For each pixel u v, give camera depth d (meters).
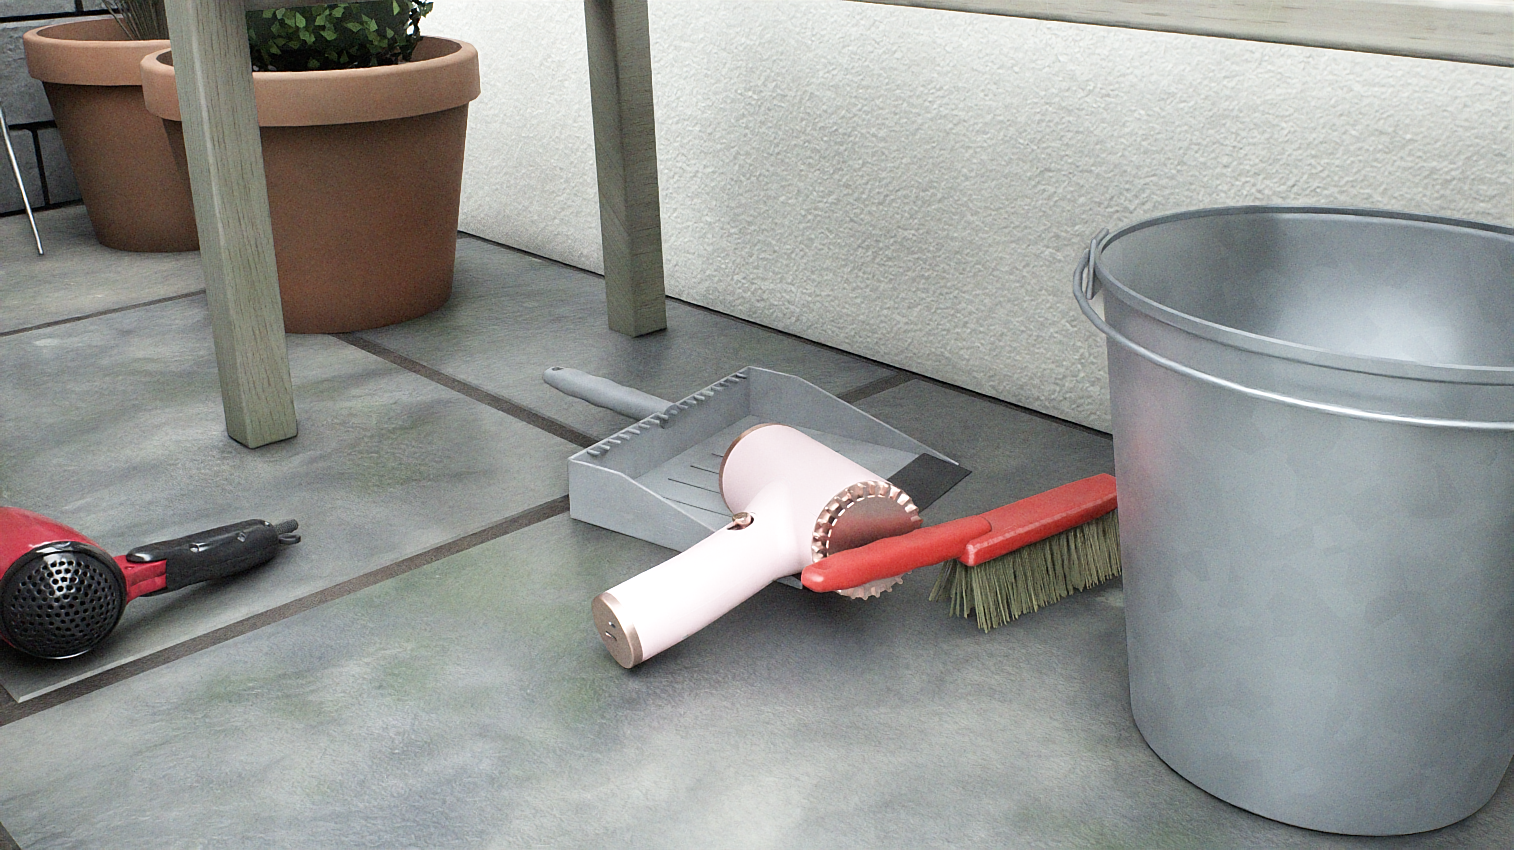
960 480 1.131
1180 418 0.671
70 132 1.715
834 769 0.777
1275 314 0.854
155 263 1.720
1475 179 0.956
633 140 1.385
